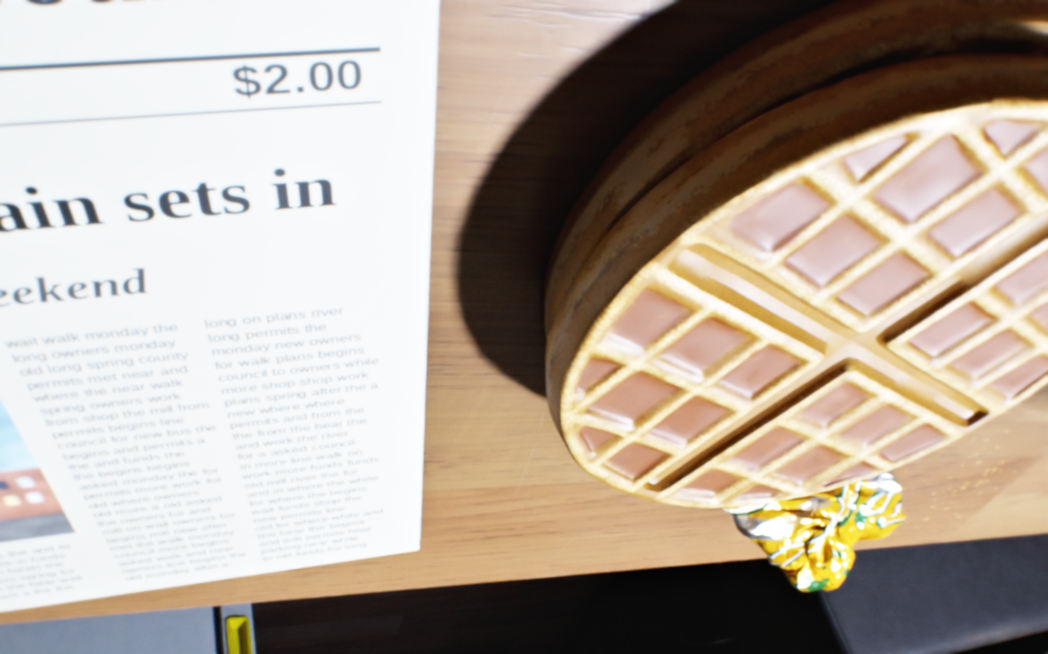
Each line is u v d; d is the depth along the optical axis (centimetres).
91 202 22.8
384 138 23.1
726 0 23.0
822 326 28.6
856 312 27.8
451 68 22.9
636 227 24.4
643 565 48.7
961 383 32.3
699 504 35.4
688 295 25.4
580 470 39.6
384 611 270.2
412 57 21.5
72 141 21.4
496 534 42.6
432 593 267.3
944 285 28.2
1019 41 23.4
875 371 31.1
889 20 22.7
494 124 24.5
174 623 133.1
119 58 20.0
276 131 22.3
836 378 30.4
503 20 22.2
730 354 28.2
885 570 152.3
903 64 22.7
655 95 24.8
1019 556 151.8
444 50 22.5
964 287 28.1
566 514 42.5
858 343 29.8
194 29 19.9
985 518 53.1
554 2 22.1
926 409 33.3
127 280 25.0
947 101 22.1
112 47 19.8
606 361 27.3
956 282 28.1
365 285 27.0
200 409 29.9
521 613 291.7
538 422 36.0
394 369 30.3
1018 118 22.6
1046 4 23.4
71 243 23.6
